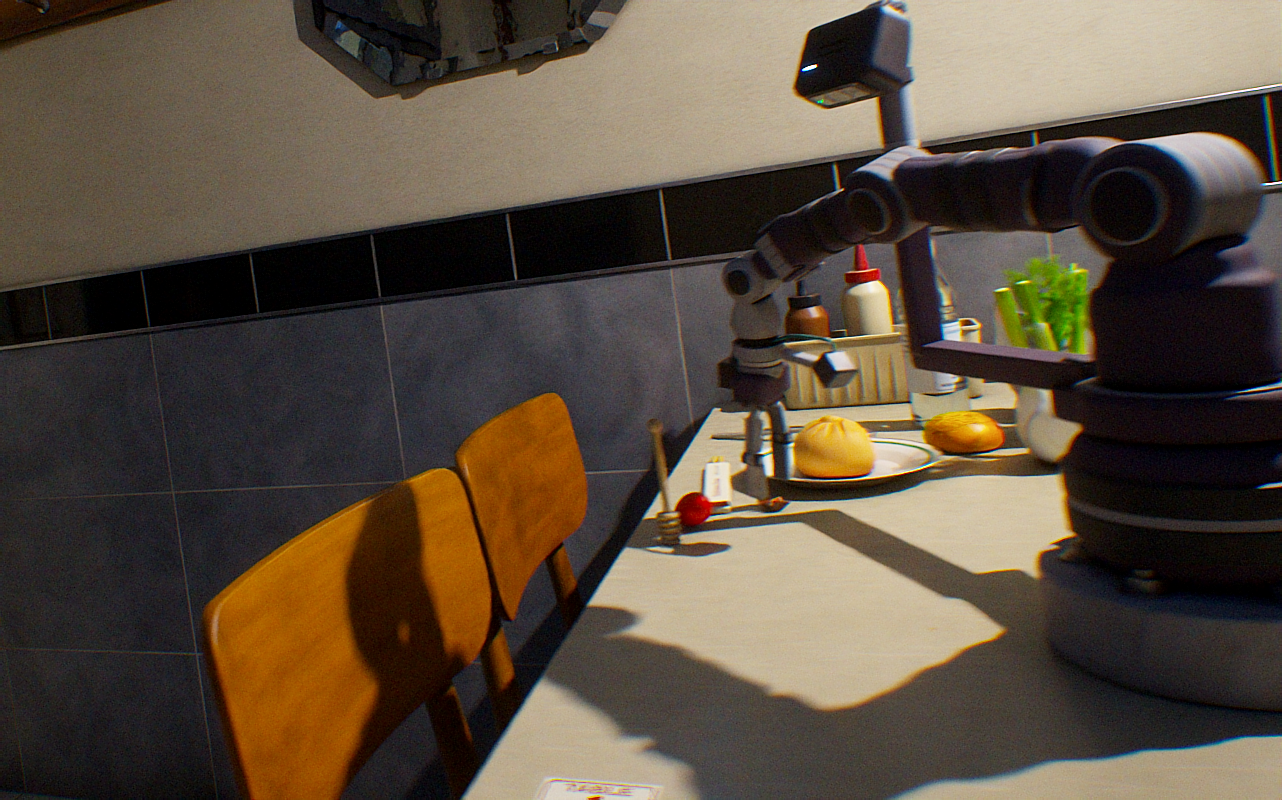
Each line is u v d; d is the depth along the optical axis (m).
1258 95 1.308
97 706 2.154
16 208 2.158
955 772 0.501
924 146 1.461
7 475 2.210
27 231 2.150
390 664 0.944
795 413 1.425
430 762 1.849
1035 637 0.634
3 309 2.181
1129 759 0.491
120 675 2.124
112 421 2.085
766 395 0.932
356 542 0.949
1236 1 1.316
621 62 1.633
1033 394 0.984
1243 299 0.542
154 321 2.025
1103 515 0.576
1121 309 0.573
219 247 1.962
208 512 2.006
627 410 1.661
